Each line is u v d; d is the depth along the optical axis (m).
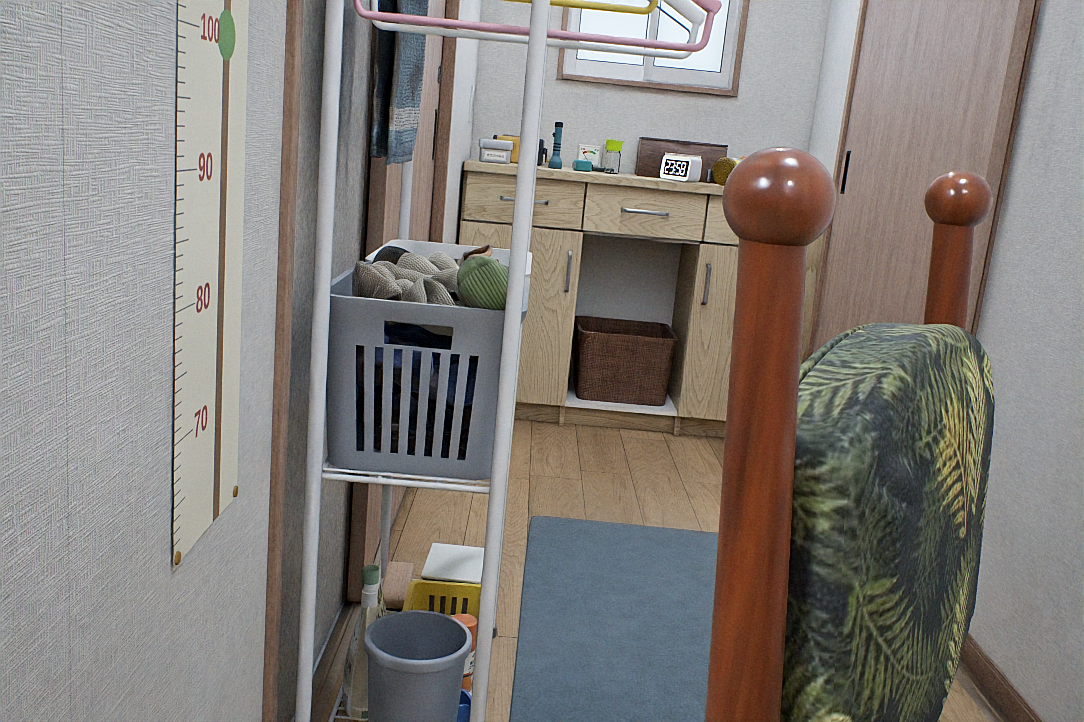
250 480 0.958
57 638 0.569
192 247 0.731
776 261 0.425
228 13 0.763
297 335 1.383
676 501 2.741
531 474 2.844
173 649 0.775
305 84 1.297
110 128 0.577
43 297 0.516
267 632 1.074
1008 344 1.939
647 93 3.483
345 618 1.917
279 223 0.976
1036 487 1.788
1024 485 1.830
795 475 0.466
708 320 3.257
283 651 1.481
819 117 3.422
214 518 0.848
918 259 2.317
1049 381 1.777
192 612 0.815
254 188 0.881
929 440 0.523
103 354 0.596
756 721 0.459
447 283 1.236
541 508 2.591
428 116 2.350
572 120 3.502
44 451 0.532
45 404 0.529
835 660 0.469
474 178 3.150
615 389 3.372
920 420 0.519
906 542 0.497
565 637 1.924
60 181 0.522
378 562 1.440
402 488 2.528
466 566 1.759
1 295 0.474
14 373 0.493
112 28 0.567
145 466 0.681
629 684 1.778
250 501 0.965
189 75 0.692
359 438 1.283
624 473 2.932
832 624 0.465
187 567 0.791
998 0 2.023
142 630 0.704
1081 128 1.748
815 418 0.484
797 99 3.490
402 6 1.321
